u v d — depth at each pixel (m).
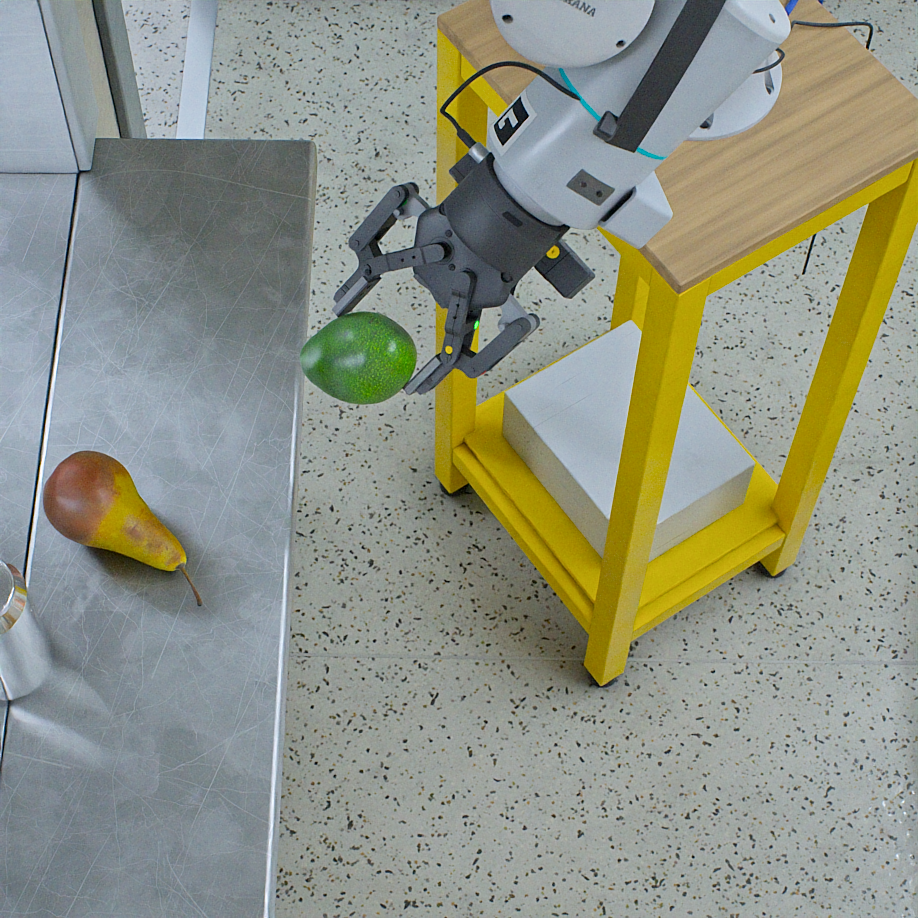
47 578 1.462
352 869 2.298
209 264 1.600
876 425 2.598
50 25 1.483
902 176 1.737
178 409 1.534
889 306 2.690
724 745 2.379
